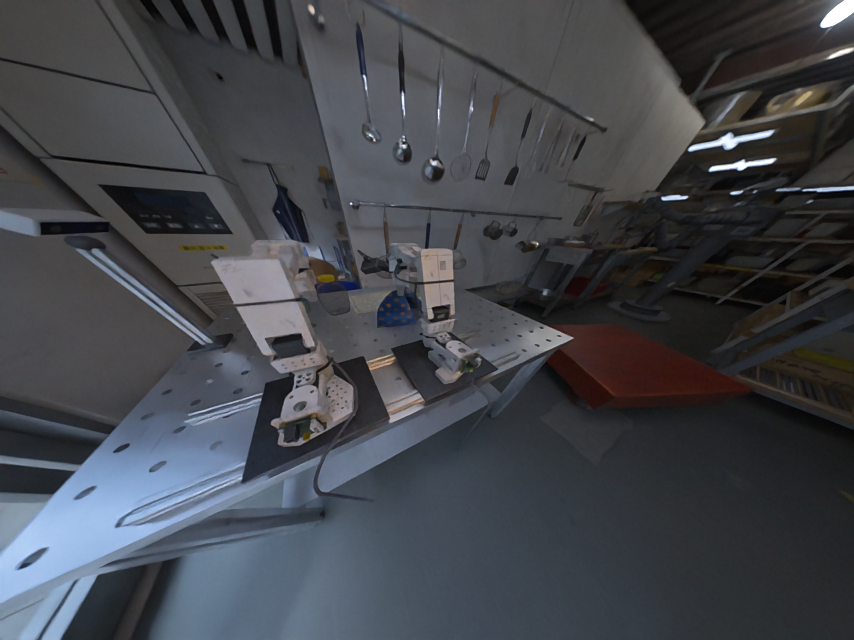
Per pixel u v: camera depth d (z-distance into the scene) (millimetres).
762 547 552
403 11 584
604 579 493
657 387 762
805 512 625
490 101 836
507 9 681
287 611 439
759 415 956
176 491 177
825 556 540
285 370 221
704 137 1787
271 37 1549
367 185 828
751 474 719
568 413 933
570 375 922
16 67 451
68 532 162
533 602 459
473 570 499
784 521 603
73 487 189
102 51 481
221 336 419
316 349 230
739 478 706
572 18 781
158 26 1431
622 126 1261
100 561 154
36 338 434
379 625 427
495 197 1166
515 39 742
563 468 718
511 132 961
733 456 776
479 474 693
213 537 259
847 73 1657
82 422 467
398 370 352
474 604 455
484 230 1192
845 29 1265
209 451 221
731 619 447
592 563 516
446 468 707
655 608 457
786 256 1981
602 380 788
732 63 1593
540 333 492
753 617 450
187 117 622
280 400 263
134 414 259
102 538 160
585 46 866
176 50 1515
